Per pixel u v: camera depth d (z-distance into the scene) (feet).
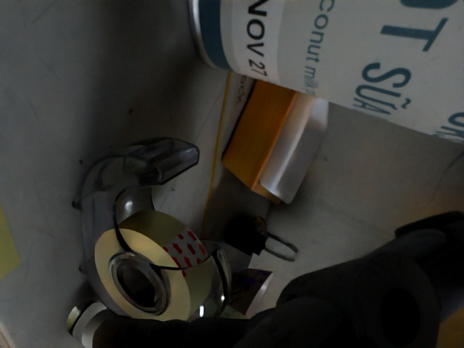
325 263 1.618
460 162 0.967
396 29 0.307
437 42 0.298
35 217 0.439
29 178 0.391
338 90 0.404
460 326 1.313
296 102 0.649
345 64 0.360
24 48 0.283
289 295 0.168
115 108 0.429
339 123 1.123
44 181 0.414
